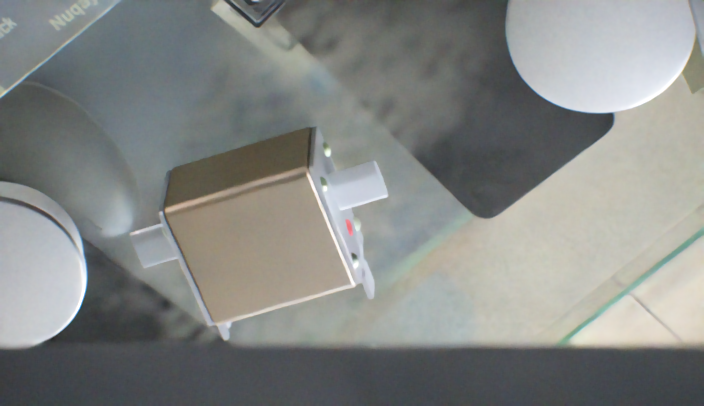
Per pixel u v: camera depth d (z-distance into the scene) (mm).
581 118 838
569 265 882
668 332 1816
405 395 57
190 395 57
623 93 625
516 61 622
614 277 1789
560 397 57
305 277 647
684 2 611
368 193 647
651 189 863
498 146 845
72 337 895
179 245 643
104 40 1044
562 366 58
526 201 1756
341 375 58
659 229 873
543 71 622
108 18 1038
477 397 57
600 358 59
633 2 608
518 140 844
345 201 648
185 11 1035
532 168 850
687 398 57
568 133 842
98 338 895
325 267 645
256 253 643
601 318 1810
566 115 838
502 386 57
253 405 57
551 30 614
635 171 859
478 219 1092
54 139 1035
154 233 656
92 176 1046
